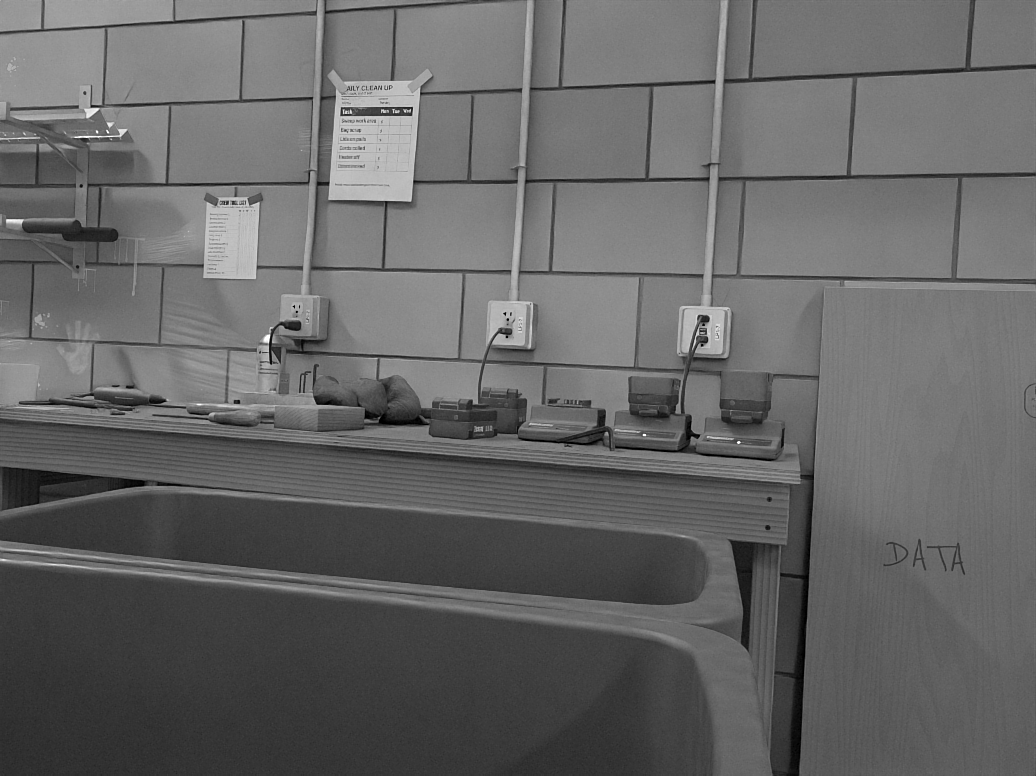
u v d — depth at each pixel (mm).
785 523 1254
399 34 2082
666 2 1905
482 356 2024
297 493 1476
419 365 2067
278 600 460
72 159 2350
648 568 696
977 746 1572
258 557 764
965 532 1640
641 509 1312
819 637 1673
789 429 1833
